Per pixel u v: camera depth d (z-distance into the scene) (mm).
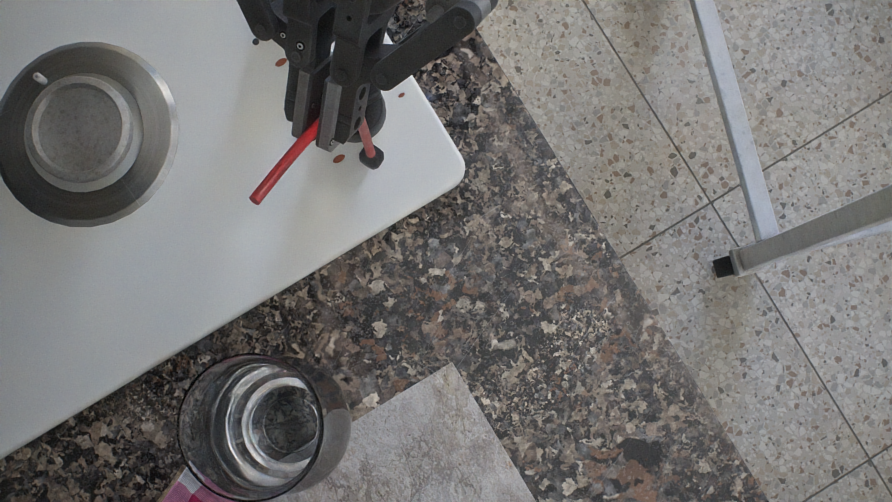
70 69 756
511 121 763
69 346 741
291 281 746
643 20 1694
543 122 1678
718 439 741
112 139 743
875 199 1064
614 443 741
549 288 752
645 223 1663
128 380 739
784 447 1630
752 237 1661
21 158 750
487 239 755
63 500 737
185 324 742
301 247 747
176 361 747
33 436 735
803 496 1622
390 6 495
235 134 755
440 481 738
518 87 1684
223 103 757
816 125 1678
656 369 746
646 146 1674
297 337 748
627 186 1668
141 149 750
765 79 1685
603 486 738
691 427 742
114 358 740
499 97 765
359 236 748
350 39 501
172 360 747
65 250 747
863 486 1624
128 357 740
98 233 748
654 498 738
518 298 751
